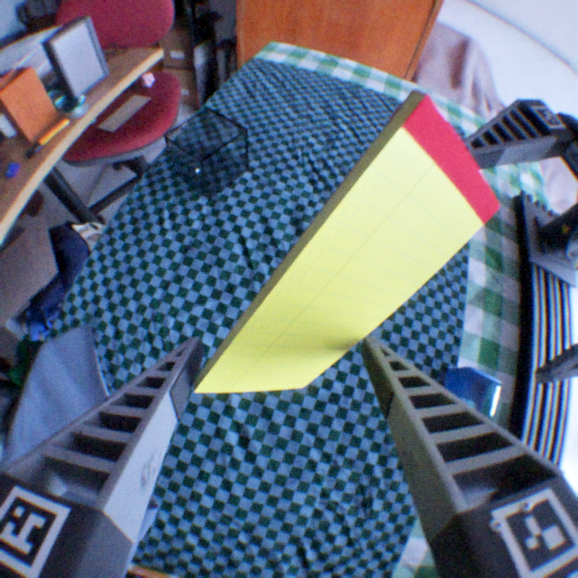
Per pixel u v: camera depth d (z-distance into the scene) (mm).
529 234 371
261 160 404
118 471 50
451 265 372
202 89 1372
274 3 735
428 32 660
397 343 325
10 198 374
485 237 400
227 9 969
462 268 372
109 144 702
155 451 67
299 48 558
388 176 53
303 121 446
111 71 521
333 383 303
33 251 575
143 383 86
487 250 392
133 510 50
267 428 280
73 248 586
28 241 587
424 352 324
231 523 240
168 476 251
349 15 710
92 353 280
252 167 397
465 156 54
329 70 526
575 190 928
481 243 395
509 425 296
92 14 562
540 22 590
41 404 254
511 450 52
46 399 257
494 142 103
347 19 726
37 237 587
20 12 904
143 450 61
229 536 234
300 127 439
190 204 366
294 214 374
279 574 221
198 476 255
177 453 261
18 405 244
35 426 243
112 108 748
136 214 354
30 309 556
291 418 286
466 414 68
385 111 484
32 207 1121
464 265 374
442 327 338
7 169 380
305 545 237
